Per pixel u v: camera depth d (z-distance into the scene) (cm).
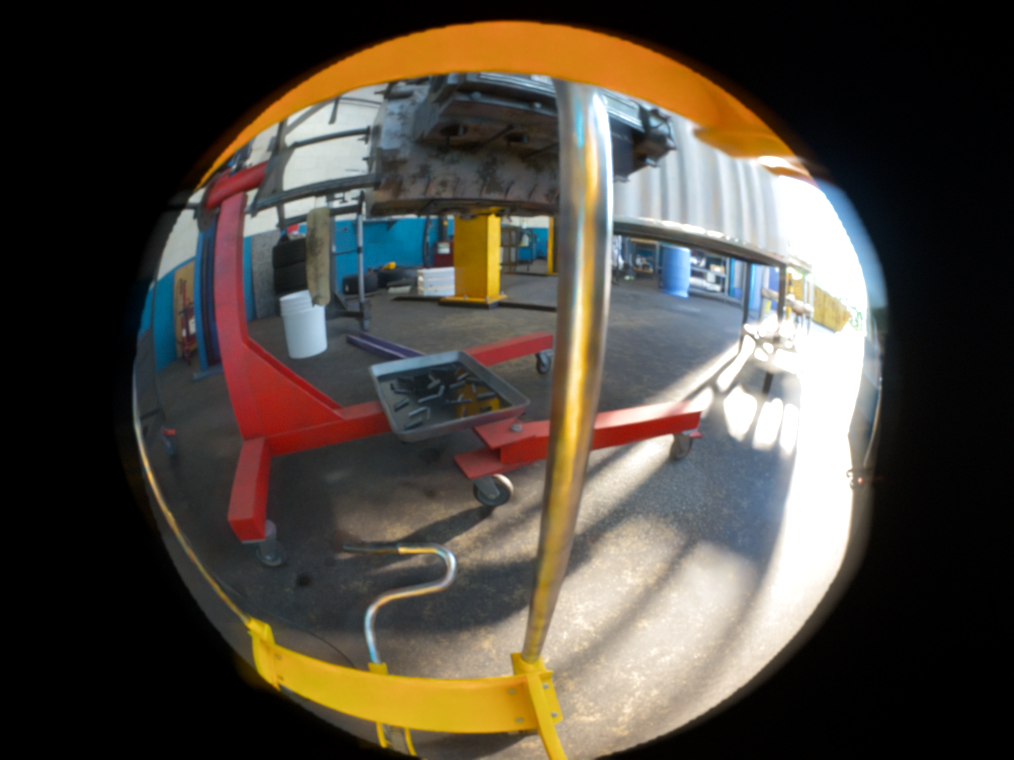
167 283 150.9
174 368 175.9
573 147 9.9
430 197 58.2
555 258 517.2
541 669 29.3
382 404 75.9
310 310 165.2
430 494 80.2
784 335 172.3
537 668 29.4
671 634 41.9
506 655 42.3
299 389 67.5
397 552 38.1
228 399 122.5
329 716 18.1
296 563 54.1
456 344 189.2
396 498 78.0
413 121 46.5
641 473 87.6
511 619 49.5
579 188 10.6
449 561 38.4
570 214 11.2
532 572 59.8
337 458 90.8
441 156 52.7
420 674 36.9
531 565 61.4
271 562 50.3
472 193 61.3
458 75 27.6
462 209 68.2
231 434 95.7
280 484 76.6
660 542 64.4
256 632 23.1
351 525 67.9
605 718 26.8
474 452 75.5
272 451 68.2
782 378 159.4
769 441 97.4
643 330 232.5
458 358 110.7
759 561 51.7
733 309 412.5
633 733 20.1
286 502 70.8
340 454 92.7
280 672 19.7
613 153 51.6
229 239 44.0
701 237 119.8
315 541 61.3
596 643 43.5
